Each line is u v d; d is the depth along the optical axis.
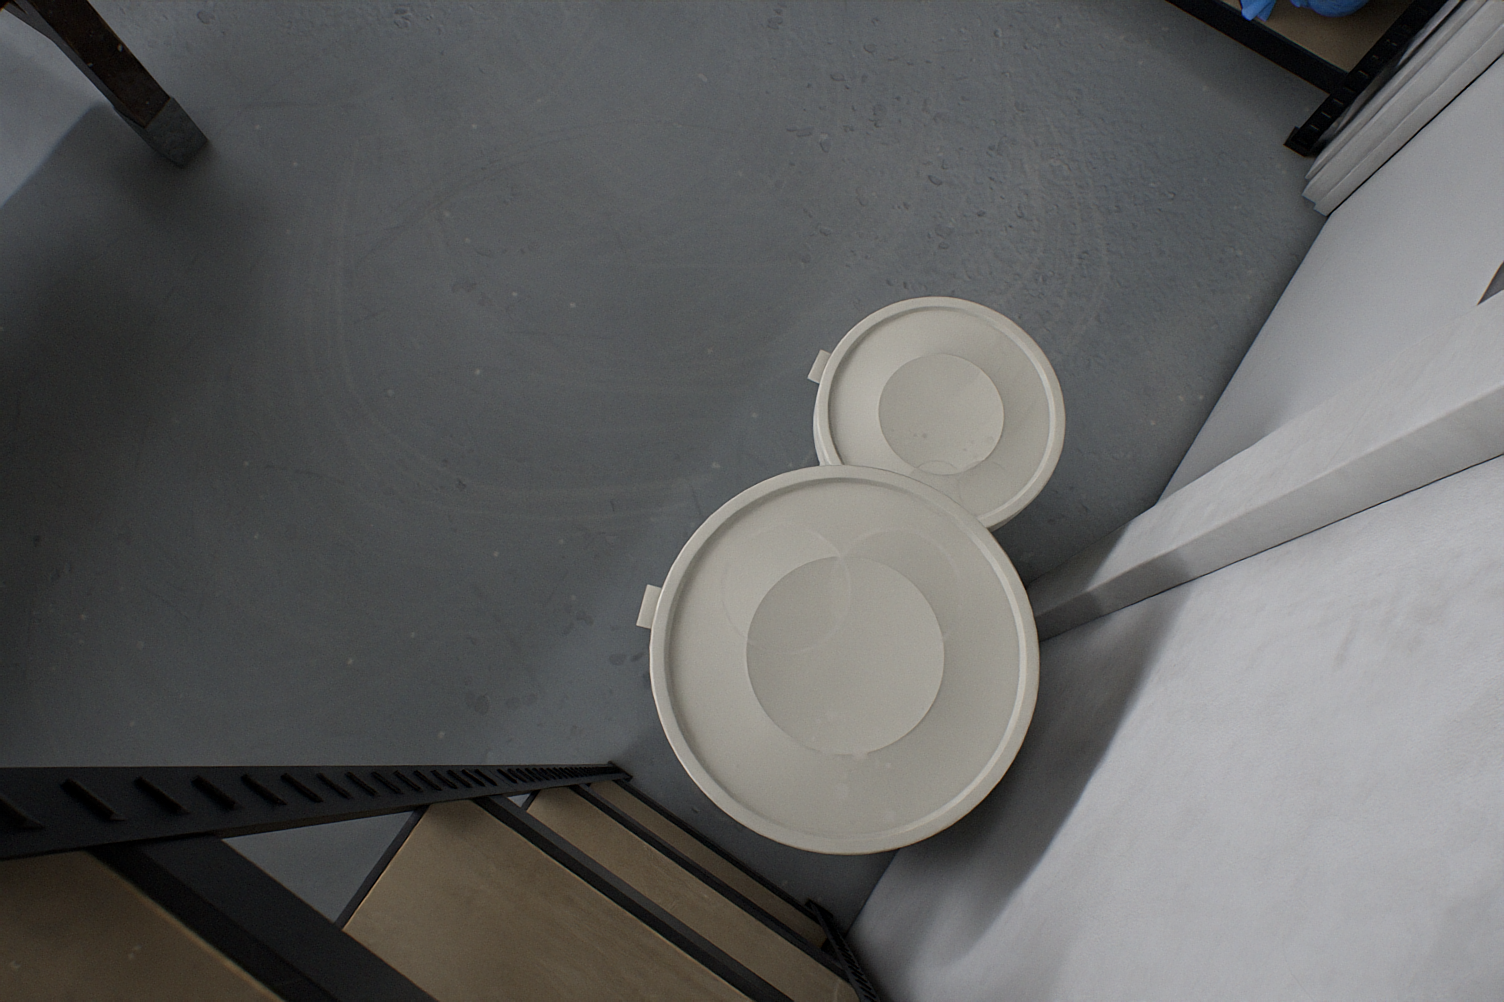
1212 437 1.718
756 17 1.999
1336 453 0.783
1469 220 1.190
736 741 0.985
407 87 1.958
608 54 1.978
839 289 1.889
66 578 1.763
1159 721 0.934
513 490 1.806
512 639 1.754
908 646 1.005
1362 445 0.744
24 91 1.945
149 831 0.312
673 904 1.127
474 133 1.941
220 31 1.977
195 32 1.975
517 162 1.930
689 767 0.974
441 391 1.840
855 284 1.892
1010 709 0.995
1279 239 1.923
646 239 1.903
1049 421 1.287
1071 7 2.014
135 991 0.291
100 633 1.745
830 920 1.585
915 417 1.285
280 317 1.863
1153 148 1.956
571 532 1.793
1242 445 1.512
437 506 1.798
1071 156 1.950
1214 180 1.945
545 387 1.844
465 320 1.867
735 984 0.713
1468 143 1.381
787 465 1.822
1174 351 1.876
